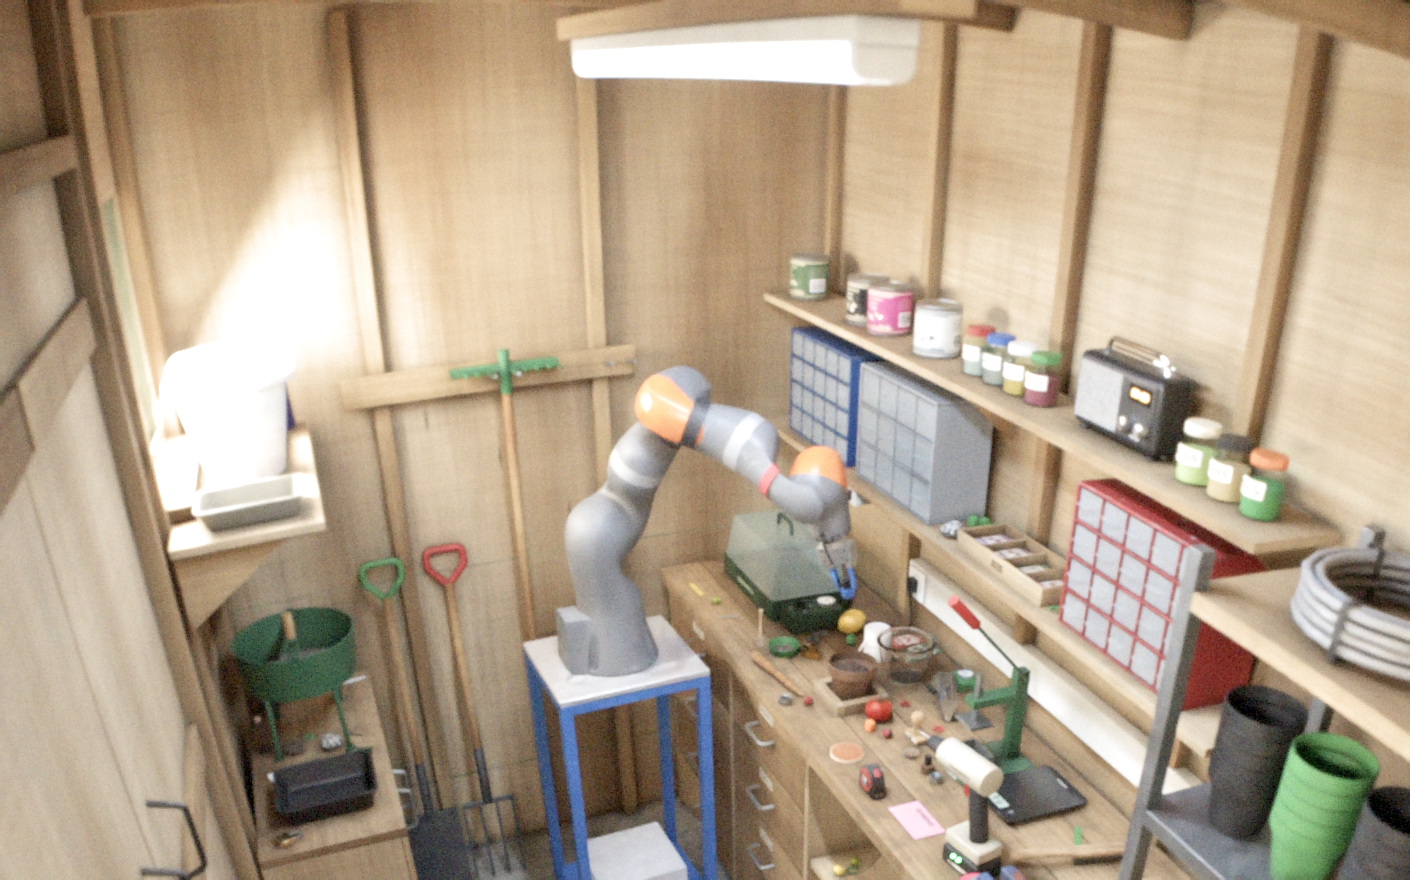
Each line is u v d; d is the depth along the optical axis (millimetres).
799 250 3174
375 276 2717
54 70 1443
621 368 3104
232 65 2262
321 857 2622
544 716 3216
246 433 2293
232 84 2288
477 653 3478
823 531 2547
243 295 2592
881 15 1004
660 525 3506
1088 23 1958
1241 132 1772
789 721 2829
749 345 3286
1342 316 1713
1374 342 1673
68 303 1595
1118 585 2126
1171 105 1894
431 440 3039
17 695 1077
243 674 2781
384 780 2835
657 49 1474
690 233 3013
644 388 2448
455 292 2834
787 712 2863
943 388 2653
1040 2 1659
